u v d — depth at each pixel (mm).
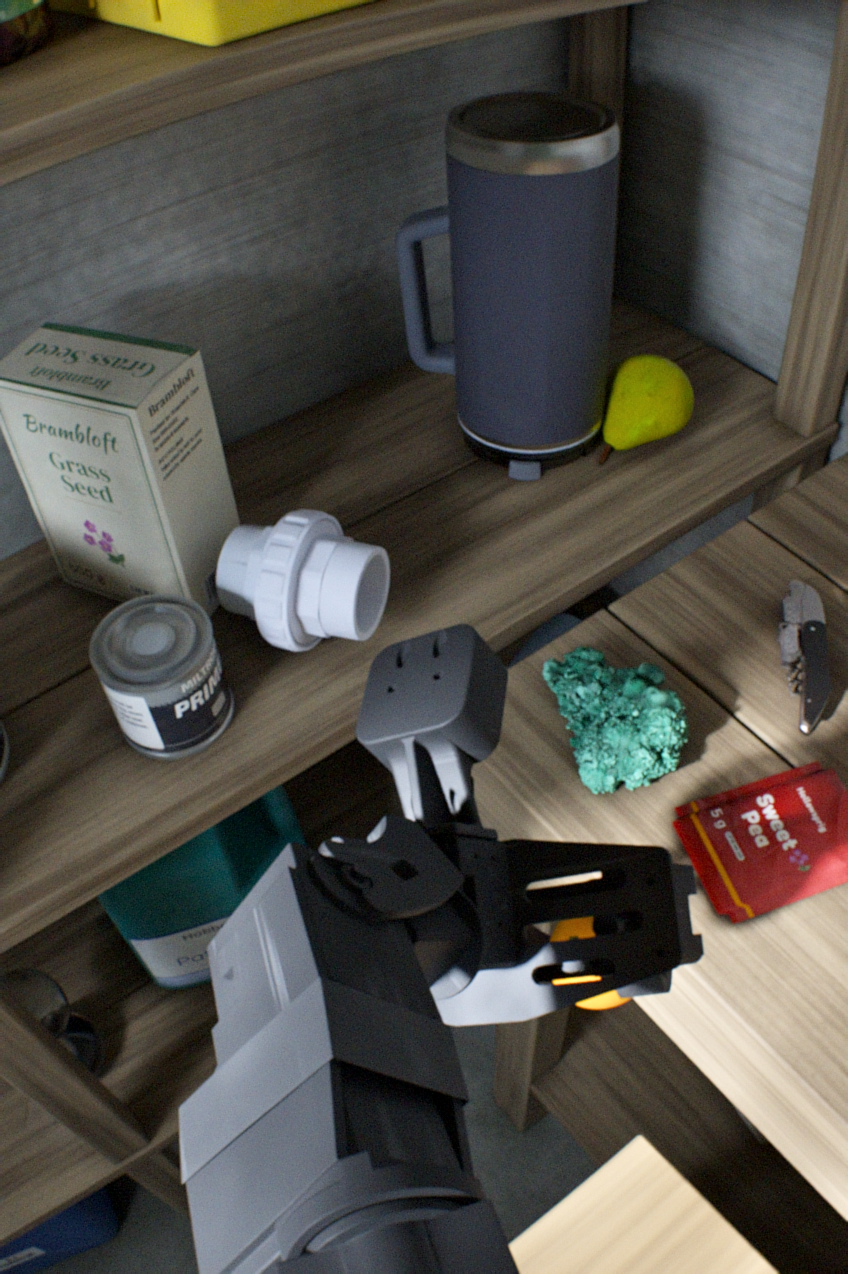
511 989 360
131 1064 914
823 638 653
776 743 620
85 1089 731
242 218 719
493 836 368
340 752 1139
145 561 665
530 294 662
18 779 622
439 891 310
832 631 675
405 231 691
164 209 677
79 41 370
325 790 1107
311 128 703
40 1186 836
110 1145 817
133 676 579
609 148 603
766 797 589
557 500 759
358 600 670
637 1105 1050
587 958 347
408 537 742
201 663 589
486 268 657
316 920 258
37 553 759
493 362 709
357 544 635
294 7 347
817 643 651
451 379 869
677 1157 1008
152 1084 901
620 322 917
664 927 334
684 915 339
